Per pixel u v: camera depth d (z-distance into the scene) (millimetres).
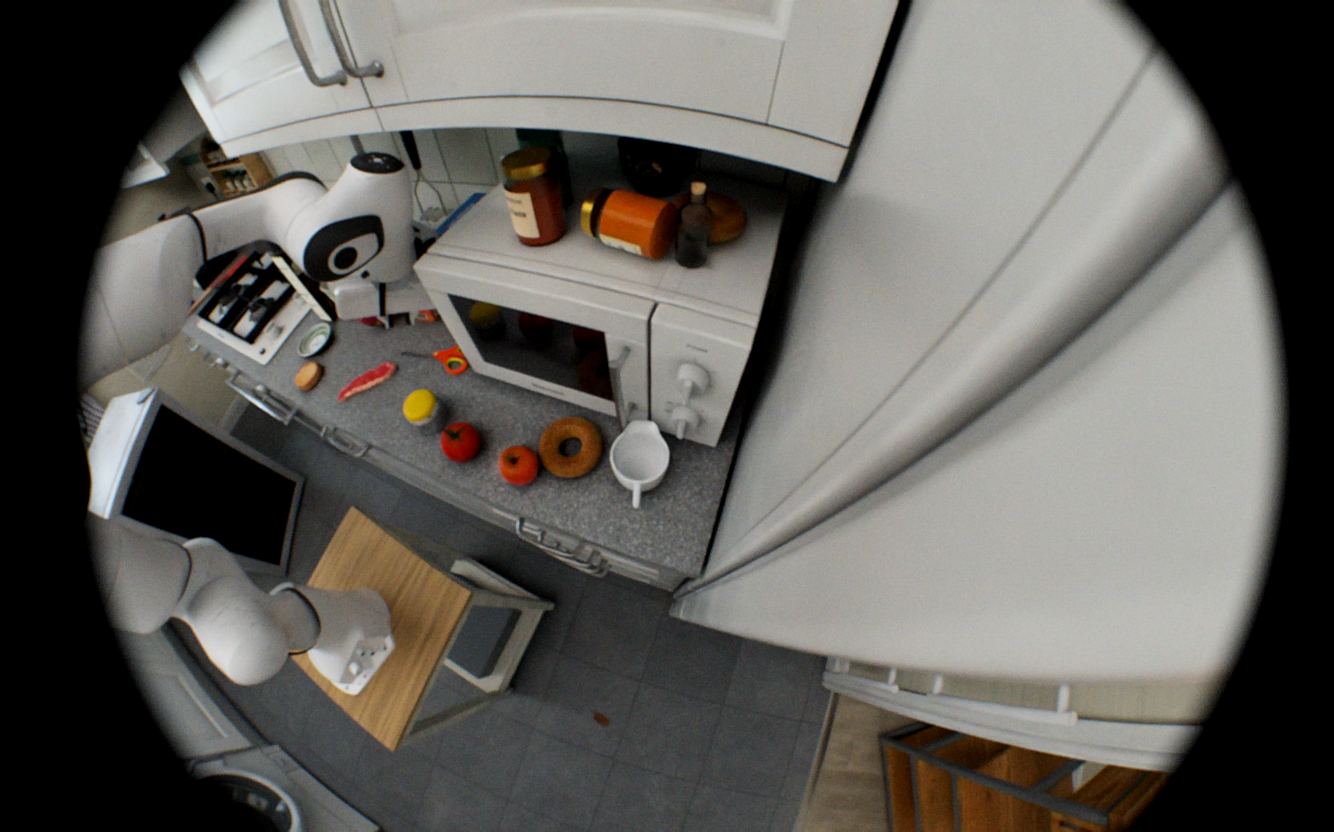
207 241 222
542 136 393
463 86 275
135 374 817
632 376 503
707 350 412
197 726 547
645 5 201
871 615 86
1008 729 430
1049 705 384
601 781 984
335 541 646
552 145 404
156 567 182
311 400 608
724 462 616
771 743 1080
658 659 1214
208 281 769
